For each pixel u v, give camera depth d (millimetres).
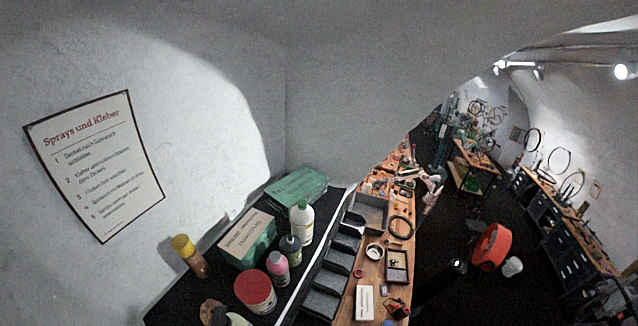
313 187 878
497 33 394
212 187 624
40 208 106
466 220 2612
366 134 867
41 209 108
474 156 2849
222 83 546
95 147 205
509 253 1860
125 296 276
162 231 426
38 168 106
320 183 909
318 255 809
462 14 394
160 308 353
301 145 1023
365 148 901
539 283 1251
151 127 354
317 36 663
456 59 560
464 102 8610
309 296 710
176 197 471
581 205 1299
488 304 1284
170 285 433
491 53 474
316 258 794
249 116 729
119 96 233
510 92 3587
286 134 1022
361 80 752
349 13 505
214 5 335
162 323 314
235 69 577
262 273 436
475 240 2012
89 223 196
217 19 402
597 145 1022
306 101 888
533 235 2056
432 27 496
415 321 1324
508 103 3976
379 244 1384
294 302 594
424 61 619
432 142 5741
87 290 171
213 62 480
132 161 294
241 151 740
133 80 273
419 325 1277
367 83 750
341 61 740
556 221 1726
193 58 409
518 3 248
